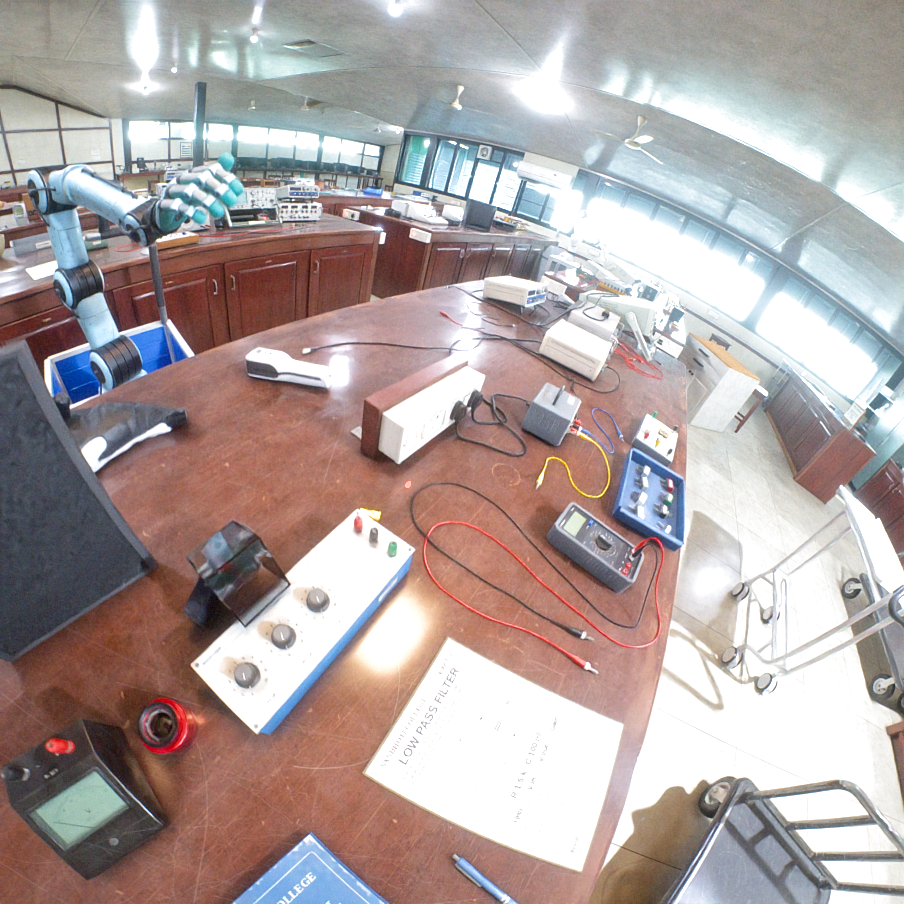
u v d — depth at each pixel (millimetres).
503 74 3071
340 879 197
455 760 332
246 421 636
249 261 1678
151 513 430
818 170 1921
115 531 301
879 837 667
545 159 5604
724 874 522
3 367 142
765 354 5332
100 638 280
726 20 951
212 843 186
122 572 329
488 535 606
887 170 1245
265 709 271
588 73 2389
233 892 159
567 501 727
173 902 130
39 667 216
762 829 621
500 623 491
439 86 3869
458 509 634
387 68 3555
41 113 2854
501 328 1357
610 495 781
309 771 280
